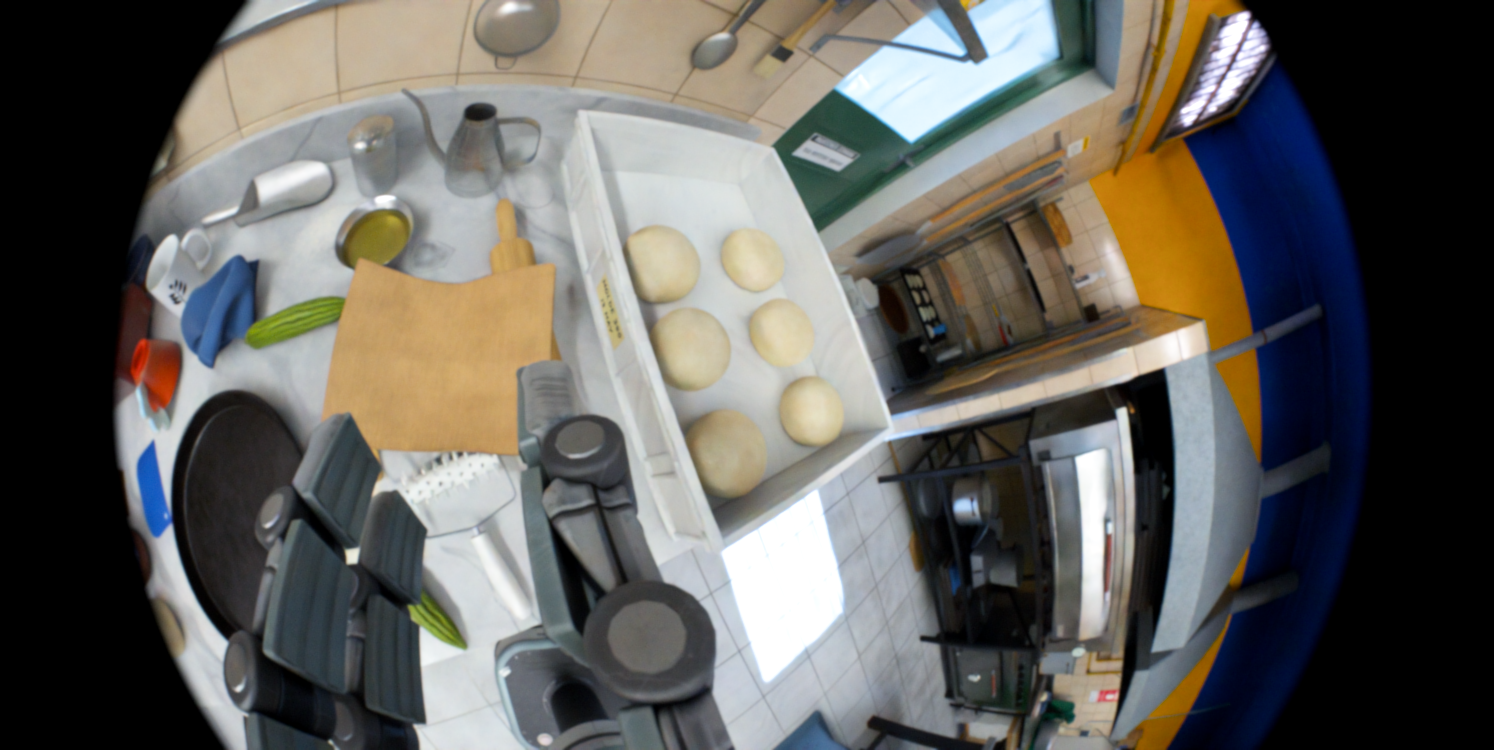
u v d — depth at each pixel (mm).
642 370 364
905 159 1148
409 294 298
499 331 336
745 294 620
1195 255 906
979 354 2311
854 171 1292
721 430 437
